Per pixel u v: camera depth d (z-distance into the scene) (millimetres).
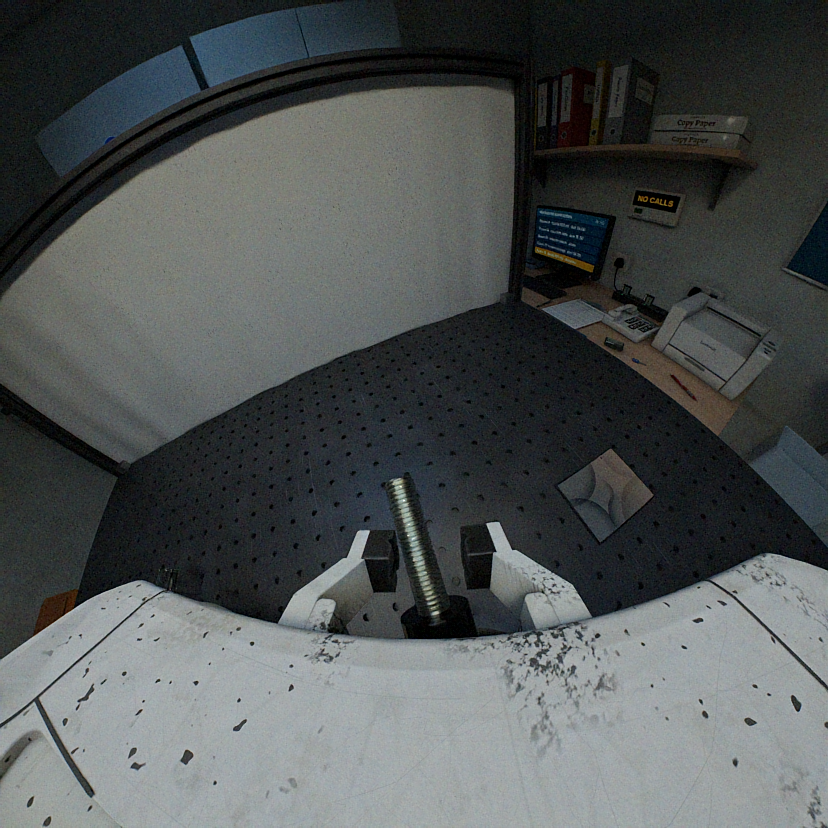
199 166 287
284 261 499
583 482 348
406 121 349
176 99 315
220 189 334
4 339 245
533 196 1139
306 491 460
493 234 613
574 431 419
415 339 736
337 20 288
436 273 659
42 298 265
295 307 591
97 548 443
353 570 64
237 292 504
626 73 287
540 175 980
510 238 641
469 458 437
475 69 264
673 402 393
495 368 579
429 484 421
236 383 677
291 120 291
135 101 263
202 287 454
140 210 286
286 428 594
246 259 459
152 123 182
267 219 418
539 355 579
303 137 323
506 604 60
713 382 485
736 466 265
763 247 326
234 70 317
